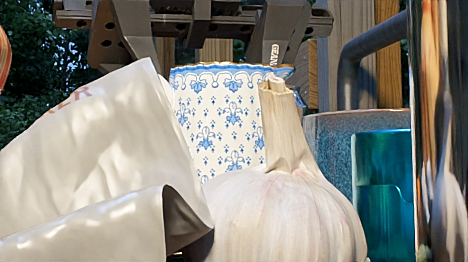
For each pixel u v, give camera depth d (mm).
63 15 716
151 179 368
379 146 447
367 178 452
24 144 378
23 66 41070
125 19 696
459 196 364
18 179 373
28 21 40416
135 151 375
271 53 708
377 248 445
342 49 2121
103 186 372
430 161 374
